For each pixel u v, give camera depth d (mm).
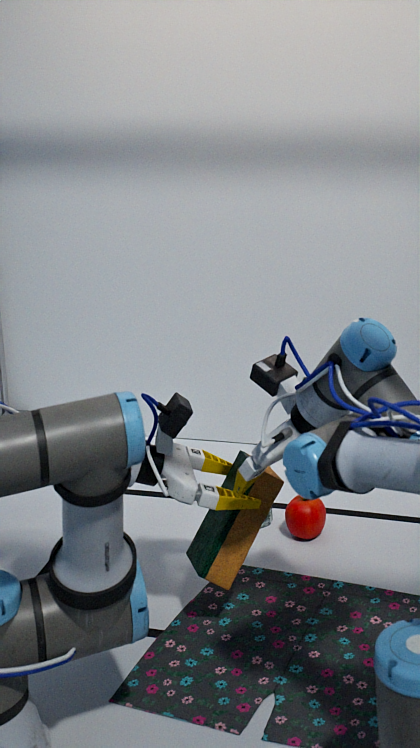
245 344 1980
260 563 1650
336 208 1887
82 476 1171
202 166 1941
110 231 2013
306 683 1397
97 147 1990
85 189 2011
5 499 1880
